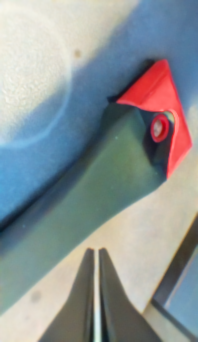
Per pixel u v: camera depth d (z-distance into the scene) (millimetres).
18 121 194
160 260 294
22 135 198
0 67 181
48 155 210
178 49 244
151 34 228
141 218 268
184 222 298
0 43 178
